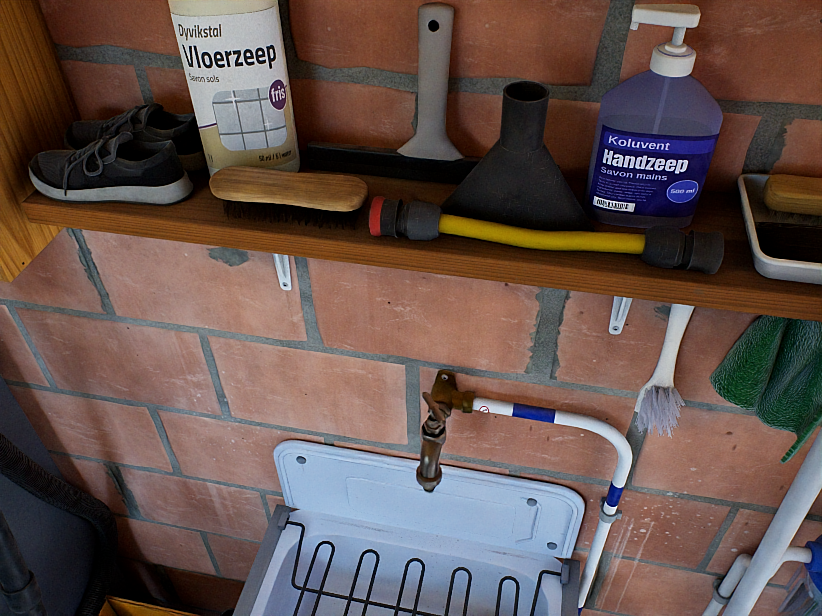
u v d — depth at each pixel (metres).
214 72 0.618
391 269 0.840
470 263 0.614
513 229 0.606
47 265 0.971
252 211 0.666
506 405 0.926
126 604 1.454
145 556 1.569
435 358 0.929
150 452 1.254
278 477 1.220
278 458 1.144
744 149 0.650
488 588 1.221
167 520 1.423
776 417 0.789
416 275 0.838
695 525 1.055
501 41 0.630
